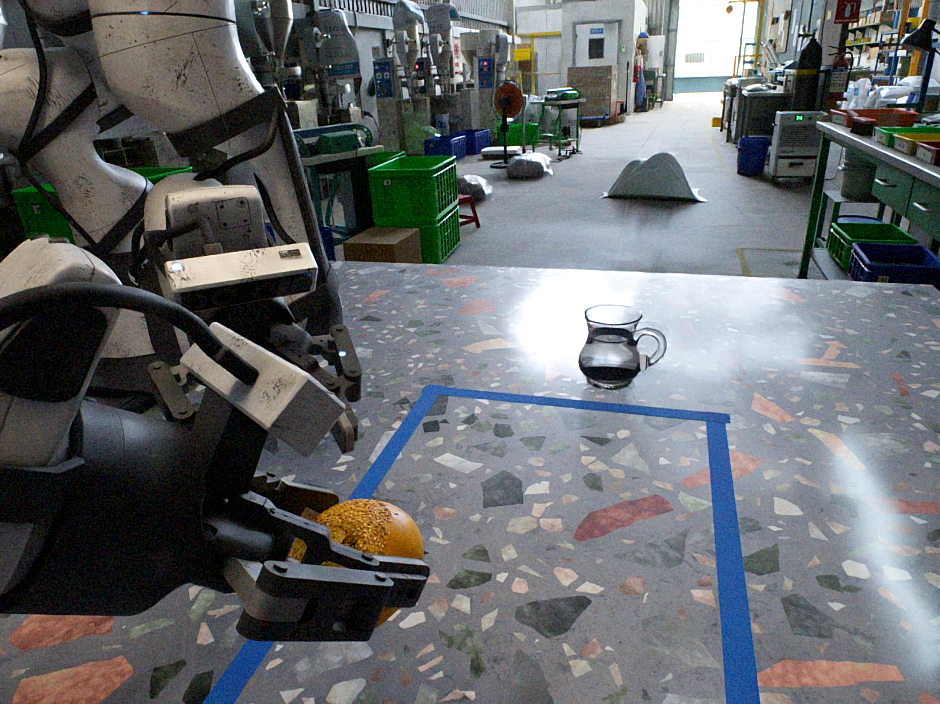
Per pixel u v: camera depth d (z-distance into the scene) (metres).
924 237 3.428
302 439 0.231
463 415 0.711
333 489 0.594
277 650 0.427
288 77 6.376
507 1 15.519
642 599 0.454
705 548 0.498
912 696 0.372
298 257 0.407
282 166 0.559
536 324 0.953
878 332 0.868
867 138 2.420
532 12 16.256
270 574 0.212
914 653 0.399
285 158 0.559
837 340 0.849
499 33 9.942
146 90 0.477
